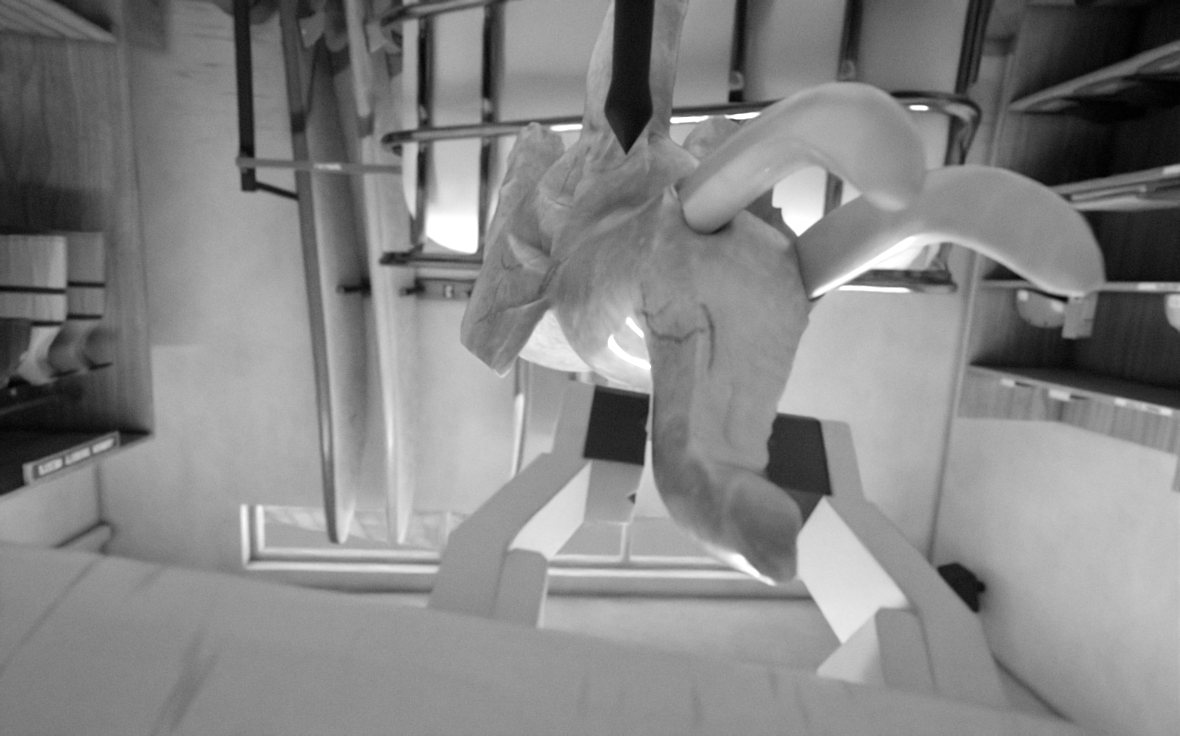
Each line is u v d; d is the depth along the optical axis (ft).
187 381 10.113
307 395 10.250
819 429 0.338
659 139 0.535
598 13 3.221
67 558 0.236
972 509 10.260
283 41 7.698
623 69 0.386
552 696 0.210
